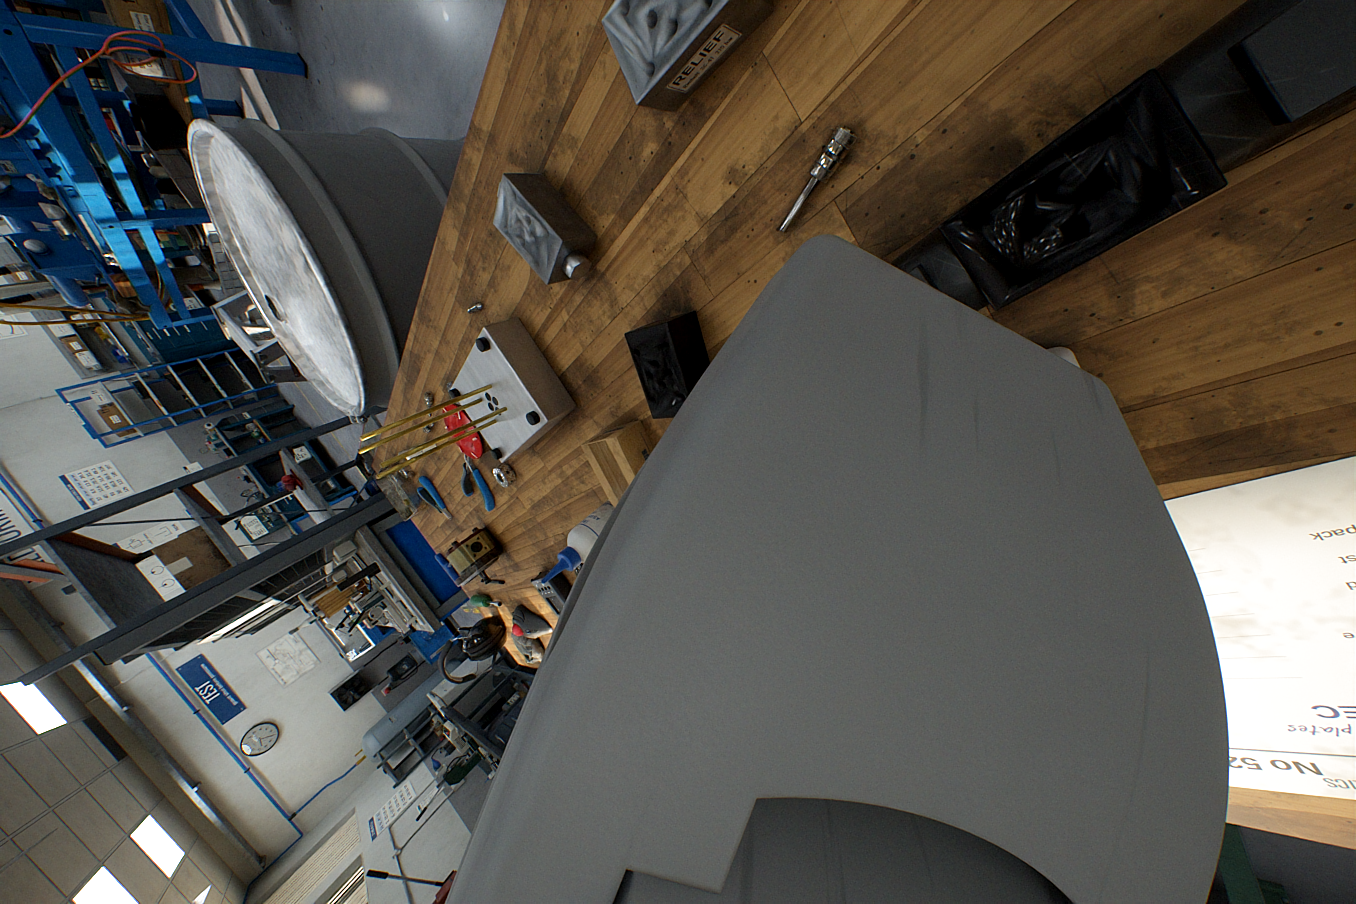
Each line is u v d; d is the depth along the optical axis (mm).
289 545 1689
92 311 2400
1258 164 149
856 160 219
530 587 857
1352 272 148
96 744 4106
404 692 6119
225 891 4287
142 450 5210
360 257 774
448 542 1075
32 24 1340
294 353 1133
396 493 1138
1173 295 177
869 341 53
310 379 1126
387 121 1751
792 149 233
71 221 2054
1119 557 51
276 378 2098
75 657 1282
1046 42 165
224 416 5807
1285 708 219
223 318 2056
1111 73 159
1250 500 191
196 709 4803
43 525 4552
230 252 1016
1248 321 168
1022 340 65
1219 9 140
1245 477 189
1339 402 163
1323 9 102
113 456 5039
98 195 1866
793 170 238
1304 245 152
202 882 4073
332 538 1757
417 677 6273
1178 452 198
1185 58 129
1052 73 168
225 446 5718
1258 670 218
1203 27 143
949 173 200
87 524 1386
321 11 1670
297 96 2075
